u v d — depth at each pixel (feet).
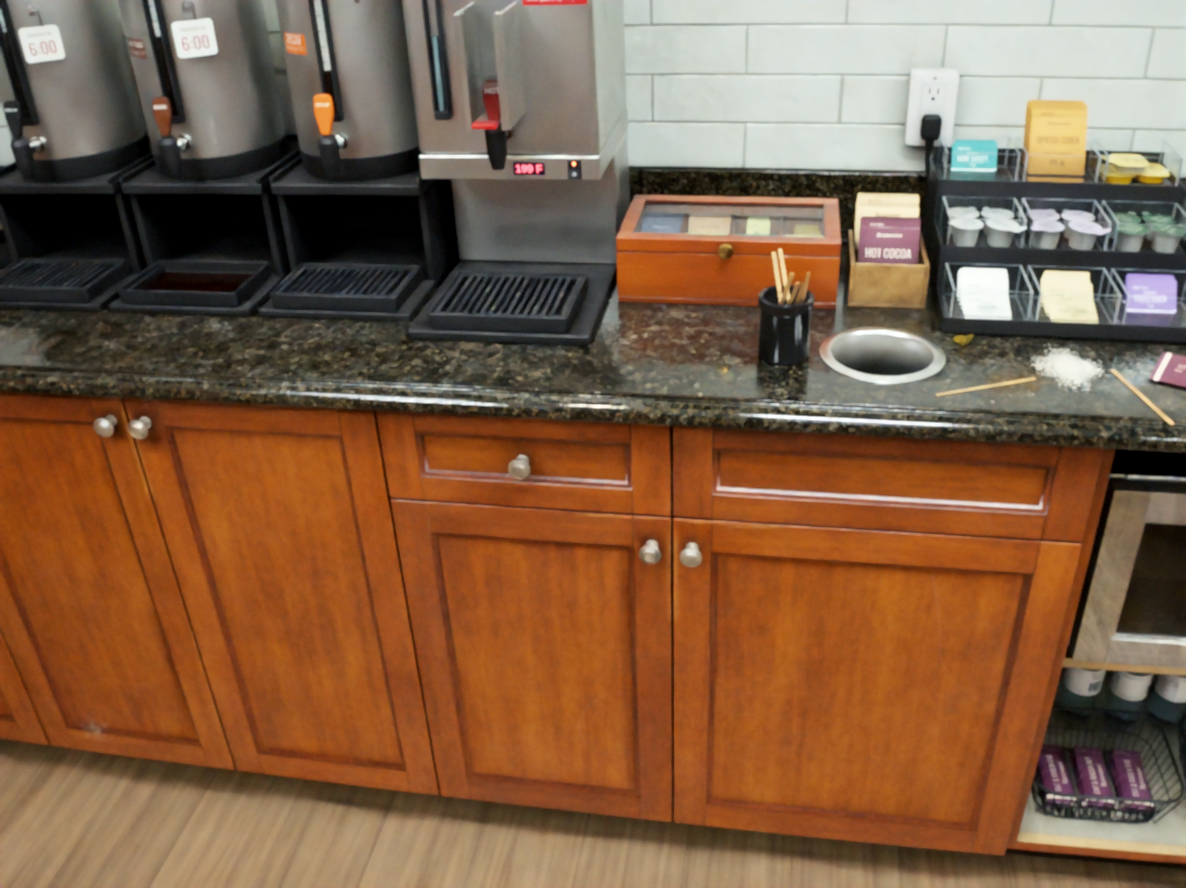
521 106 4.727
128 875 6.038
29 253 5.971
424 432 4.781
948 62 5.475
